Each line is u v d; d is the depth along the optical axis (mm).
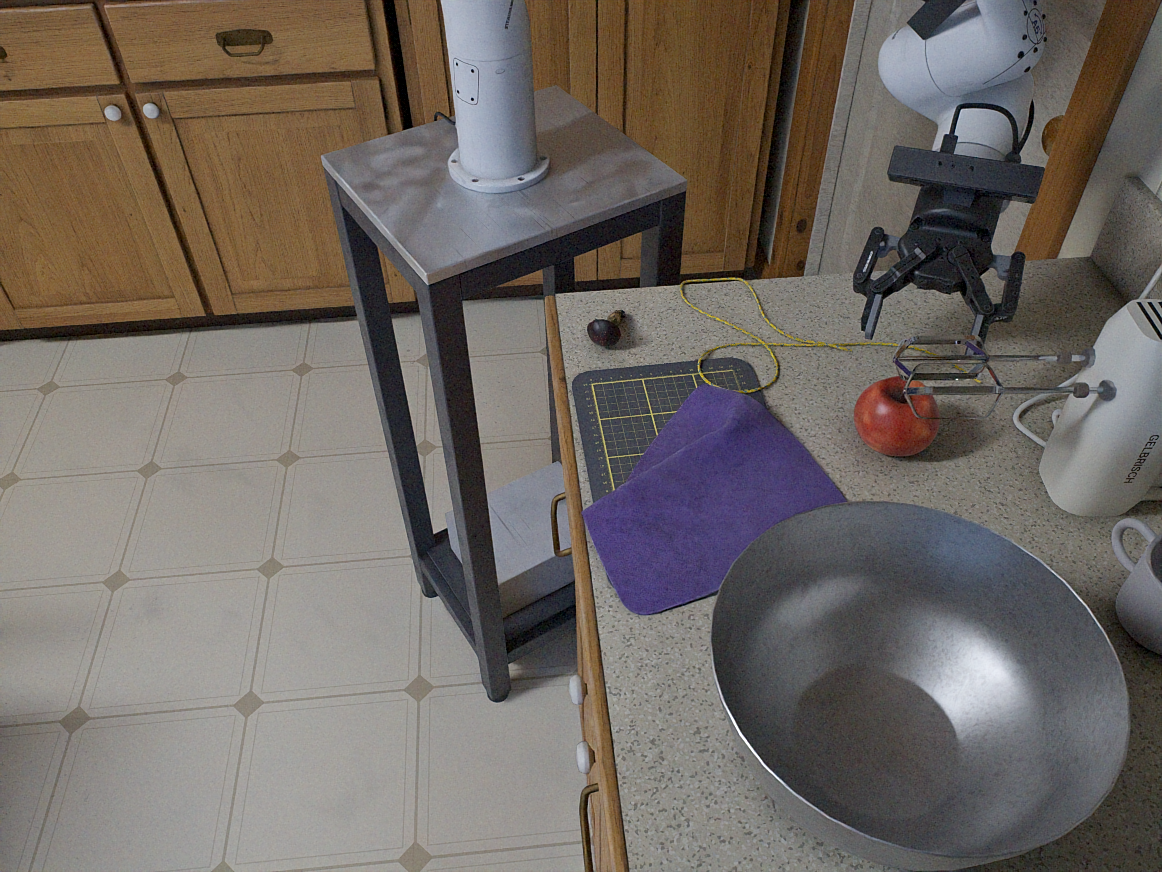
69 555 1965
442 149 1229
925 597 706
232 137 2024
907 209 1828
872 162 1973
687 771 662
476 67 1058
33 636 1829
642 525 801
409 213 1125
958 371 946
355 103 1996
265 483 2095
